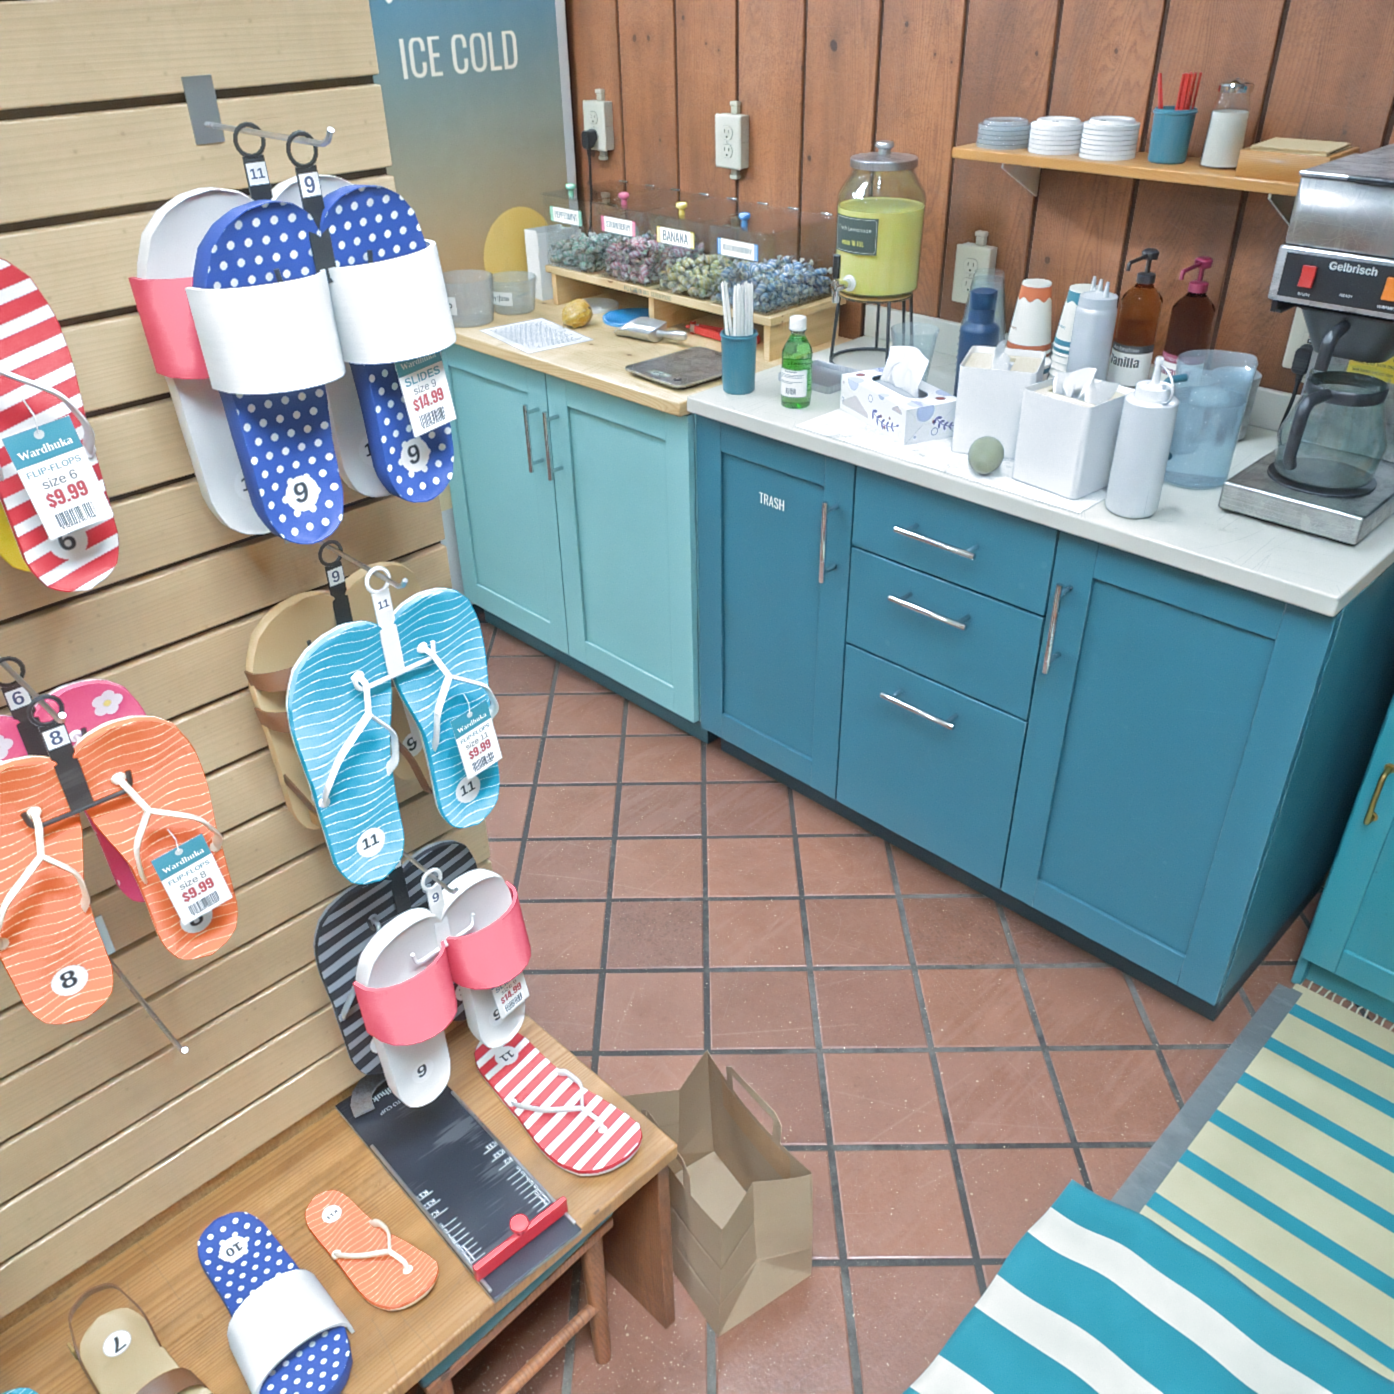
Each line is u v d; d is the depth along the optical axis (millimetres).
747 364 2363
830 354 2576
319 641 1052
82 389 977
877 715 2401
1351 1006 2195
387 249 964
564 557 2987
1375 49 1846
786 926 2406
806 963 2321
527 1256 1349
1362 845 2019
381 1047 1307
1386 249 1567
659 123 2955
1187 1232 1818
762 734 2699
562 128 3110
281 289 872
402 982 1253
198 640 1136
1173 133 2002
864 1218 1854
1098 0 2108
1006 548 2015
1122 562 1868
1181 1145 1948
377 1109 1524
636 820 2707
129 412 1011
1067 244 2325
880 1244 1817
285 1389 1213
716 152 2814
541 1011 2227
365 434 1095
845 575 2311
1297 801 1927
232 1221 1377
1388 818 1968
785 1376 1653
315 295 896
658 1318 1713
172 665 1125
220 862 1056
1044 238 2354
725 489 2472
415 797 1419
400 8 2688
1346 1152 1931
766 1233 1687
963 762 2282
